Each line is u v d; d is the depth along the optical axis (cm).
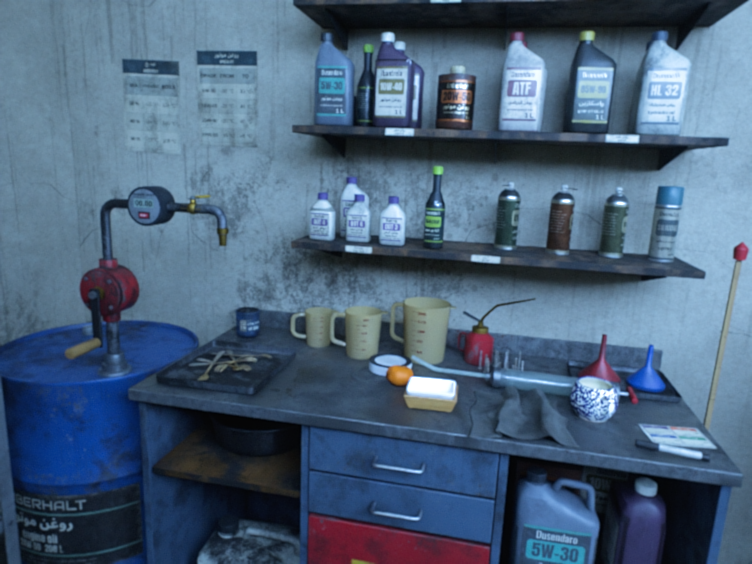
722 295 158.1
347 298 182.4
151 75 180.7
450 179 167.5
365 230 157.2
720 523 112.3
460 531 124.4
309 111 172.4
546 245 153.7
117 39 181.0
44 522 148.9
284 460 146.7
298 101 172.5
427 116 165.2
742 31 144.3
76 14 182.2
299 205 179.3
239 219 184.8
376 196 173.4
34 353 163.1
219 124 179.2
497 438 116.8
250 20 170.6
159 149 185.4
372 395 135.7
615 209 147.7
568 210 148.5
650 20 142.2
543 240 165.4
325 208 156.4
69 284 196.9
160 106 182.2
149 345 174.1
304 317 183.3
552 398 138.7
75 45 184.5
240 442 146.5
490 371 155.3
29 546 151.9
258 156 178.9
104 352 166.4
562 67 154.9
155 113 183.1
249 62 173.0
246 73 173.9
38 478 146.0
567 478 137.6
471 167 165.5
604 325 166.7
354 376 147.2
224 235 136.7
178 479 154.4
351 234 158.2
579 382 128.0
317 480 129.6
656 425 126.0
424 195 170.2
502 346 171.1
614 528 130.0
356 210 156.7
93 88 186.3
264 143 177.6
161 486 146.3
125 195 192.0
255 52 172.0
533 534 126.5
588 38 133.3
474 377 150.3
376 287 179.5
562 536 125.3
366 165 172.1
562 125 157.9
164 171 187.0
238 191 182.8
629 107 153.4
